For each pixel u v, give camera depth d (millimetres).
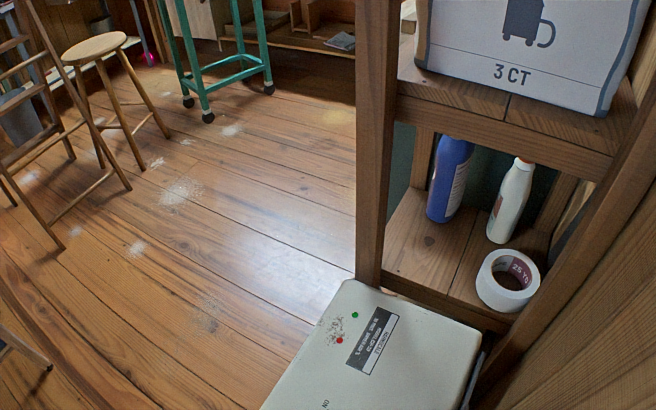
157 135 1949
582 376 325
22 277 1276
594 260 392
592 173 367
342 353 530
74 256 1354
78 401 938
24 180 1751
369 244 599
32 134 1961
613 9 281
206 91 1864
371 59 383
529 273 617
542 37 338
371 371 507
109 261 1333
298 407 474
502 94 398
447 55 410
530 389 478
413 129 866
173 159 1777
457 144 636
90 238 1422
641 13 272
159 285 1252
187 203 1546
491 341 934
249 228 1432
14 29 1657
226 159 1750
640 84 405
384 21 347
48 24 2175
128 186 1608
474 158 829
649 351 220
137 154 1658
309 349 537
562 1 303
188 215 1495
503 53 372
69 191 1653
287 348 1080
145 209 1532
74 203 1398
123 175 1577
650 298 249
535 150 390
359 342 541
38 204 1597
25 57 1785
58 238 1428
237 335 1114
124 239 1412
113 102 1486
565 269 425
